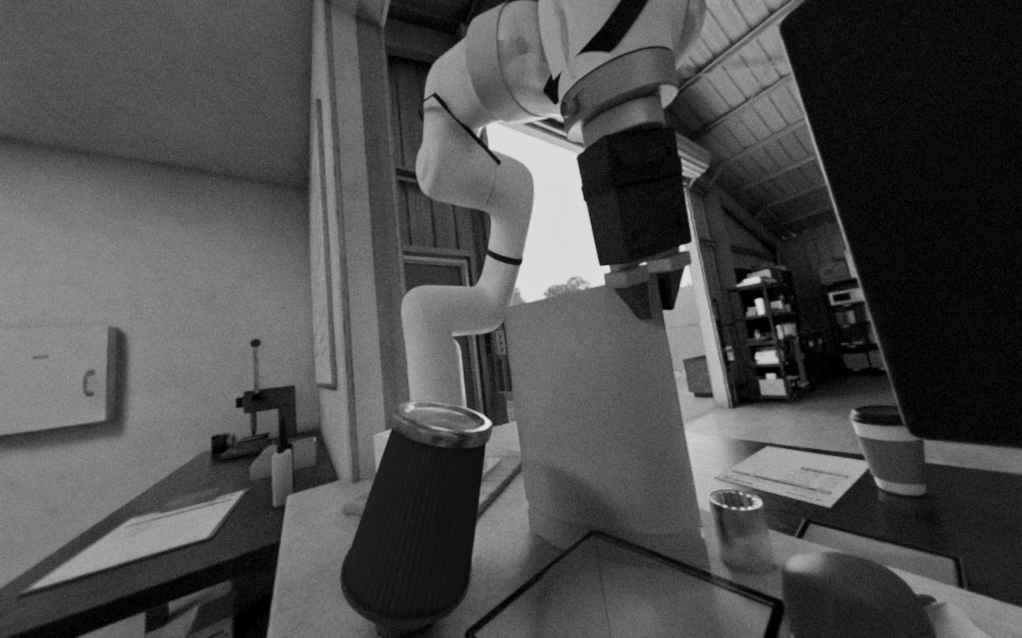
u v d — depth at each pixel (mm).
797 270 7318
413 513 189
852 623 139
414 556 185
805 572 157
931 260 130
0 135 1370
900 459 416
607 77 190
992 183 115
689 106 4595
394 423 204
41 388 1282
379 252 593
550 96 230
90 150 1509
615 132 206
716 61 3900
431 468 193
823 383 5649
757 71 4036
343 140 591
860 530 363
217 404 1626
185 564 518
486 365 2606
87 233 1478
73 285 1429
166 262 1610
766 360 4760
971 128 115
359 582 189
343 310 542
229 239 1767
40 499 1287
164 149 1560
